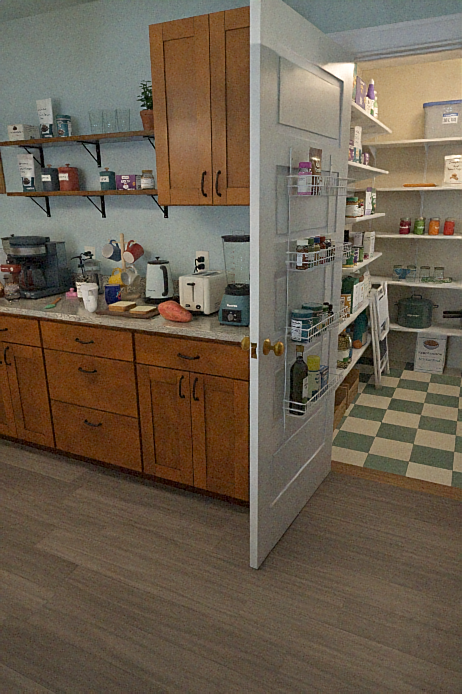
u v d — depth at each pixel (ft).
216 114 6.832
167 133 7.246
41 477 8.712
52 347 8.279
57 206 9.907
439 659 5.220
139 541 7.054
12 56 9.381
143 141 8.652
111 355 7.743
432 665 5.154
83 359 8.037
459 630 5.565
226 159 6.953
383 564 6.567
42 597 6.082
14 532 7.277
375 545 6.926
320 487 8.322
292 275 6.095
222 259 8.608
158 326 7.092
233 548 6.892
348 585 6.218
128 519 7.541
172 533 7.215
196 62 6.755
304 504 7.760
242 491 7.339
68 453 9.338
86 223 9.704
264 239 5.276
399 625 5.634
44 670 5.142
